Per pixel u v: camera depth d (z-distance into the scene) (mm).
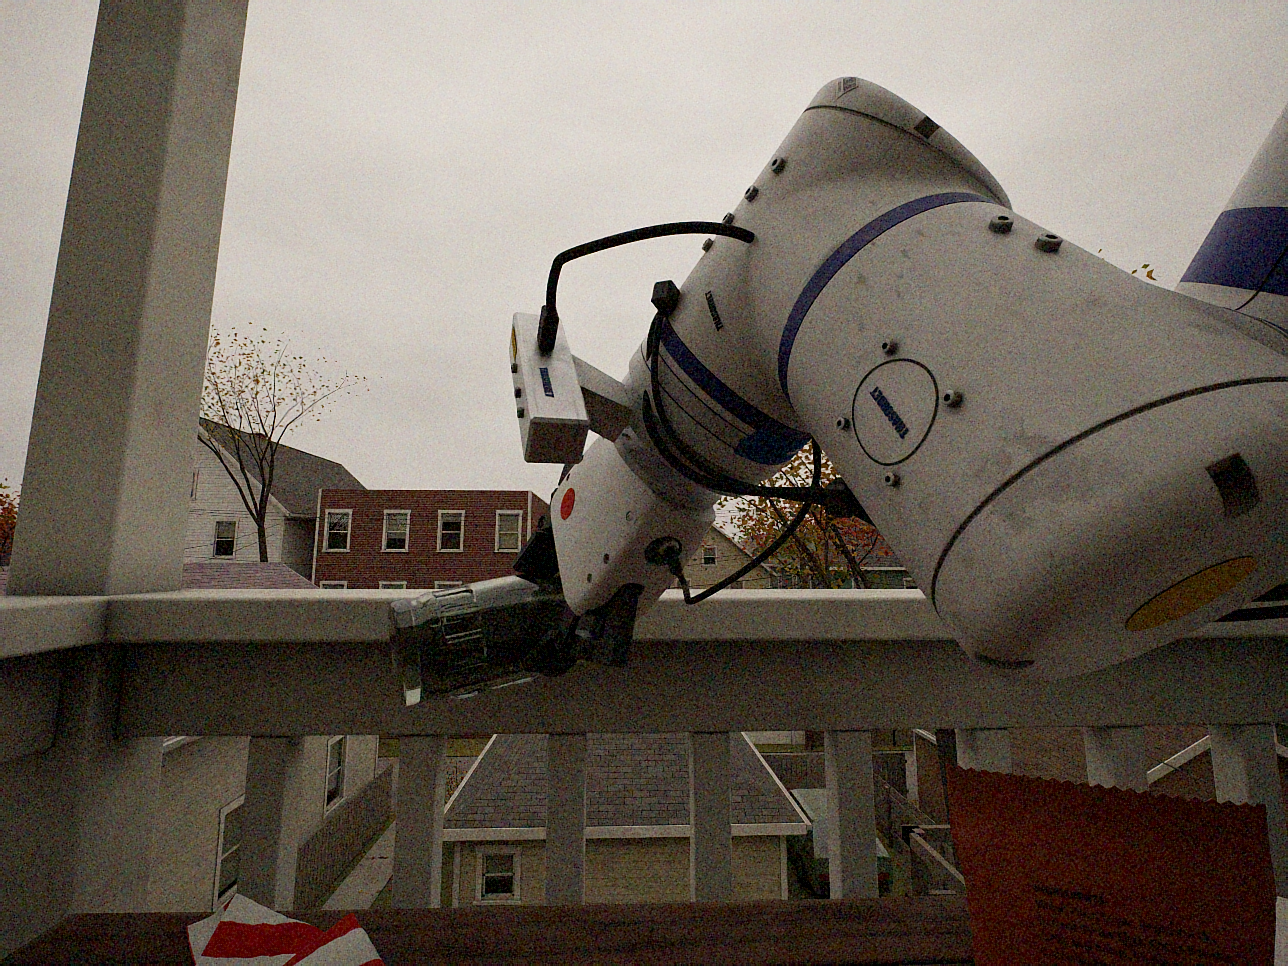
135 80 551
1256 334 156
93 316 516
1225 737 549
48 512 491
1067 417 122
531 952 377
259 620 470
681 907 426
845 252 186
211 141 604
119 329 516
